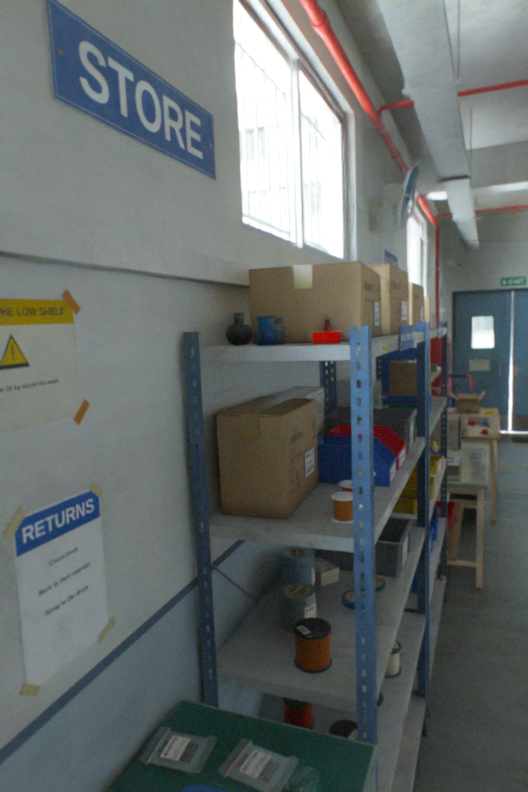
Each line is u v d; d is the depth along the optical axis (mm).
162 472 1309
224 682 1451
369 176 3497
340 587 1888
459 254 8813
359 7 2763
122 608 1171
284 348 1266
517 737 2467
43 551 956
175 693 1376
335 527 1341
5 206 875
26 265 917
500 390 9006
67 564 1012
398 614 1700
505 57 3354
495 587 3850
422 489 2389
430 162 5282
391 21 2007
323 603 1784
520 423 8963
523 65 3469
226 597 1641
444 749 2414
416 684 2620
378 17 2861
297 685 1382
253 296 1489
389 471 1650
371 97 3525
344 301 1416
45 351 954
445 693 2777
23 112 907
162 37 1286
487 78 3637
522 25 2993
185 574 1415
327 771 1125
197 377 1353
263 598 1833
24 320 910
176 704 1381
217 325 1564
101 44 1076
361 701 1312
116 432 1144
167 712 1343
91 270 1066
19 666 913
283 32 2171
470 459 4388
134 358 1199
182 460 1394
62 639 1002
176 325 1359
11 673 898
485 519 5162
